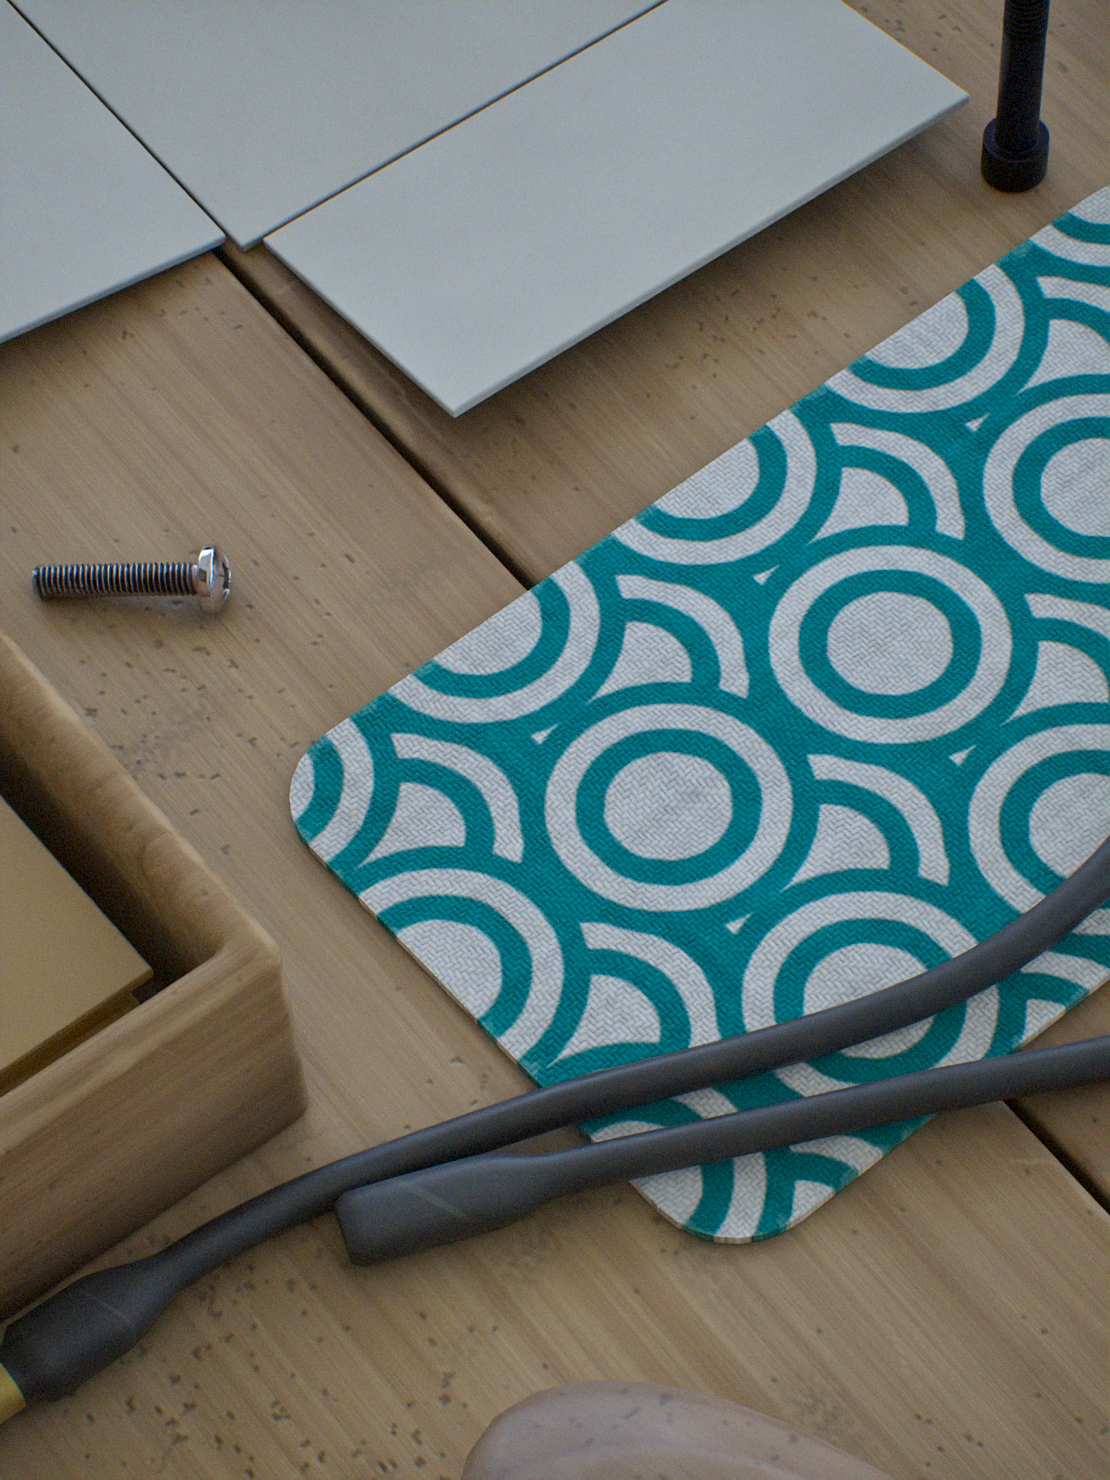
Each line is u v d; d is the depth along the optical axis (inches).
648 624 27.69
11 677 25.42
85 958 24.91
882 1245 25.17
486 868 26.70
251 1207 25.13
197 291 29.59
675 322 29.22
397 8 30.88
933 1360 24.74
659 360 29.04
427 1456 24.56
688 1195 25.32
